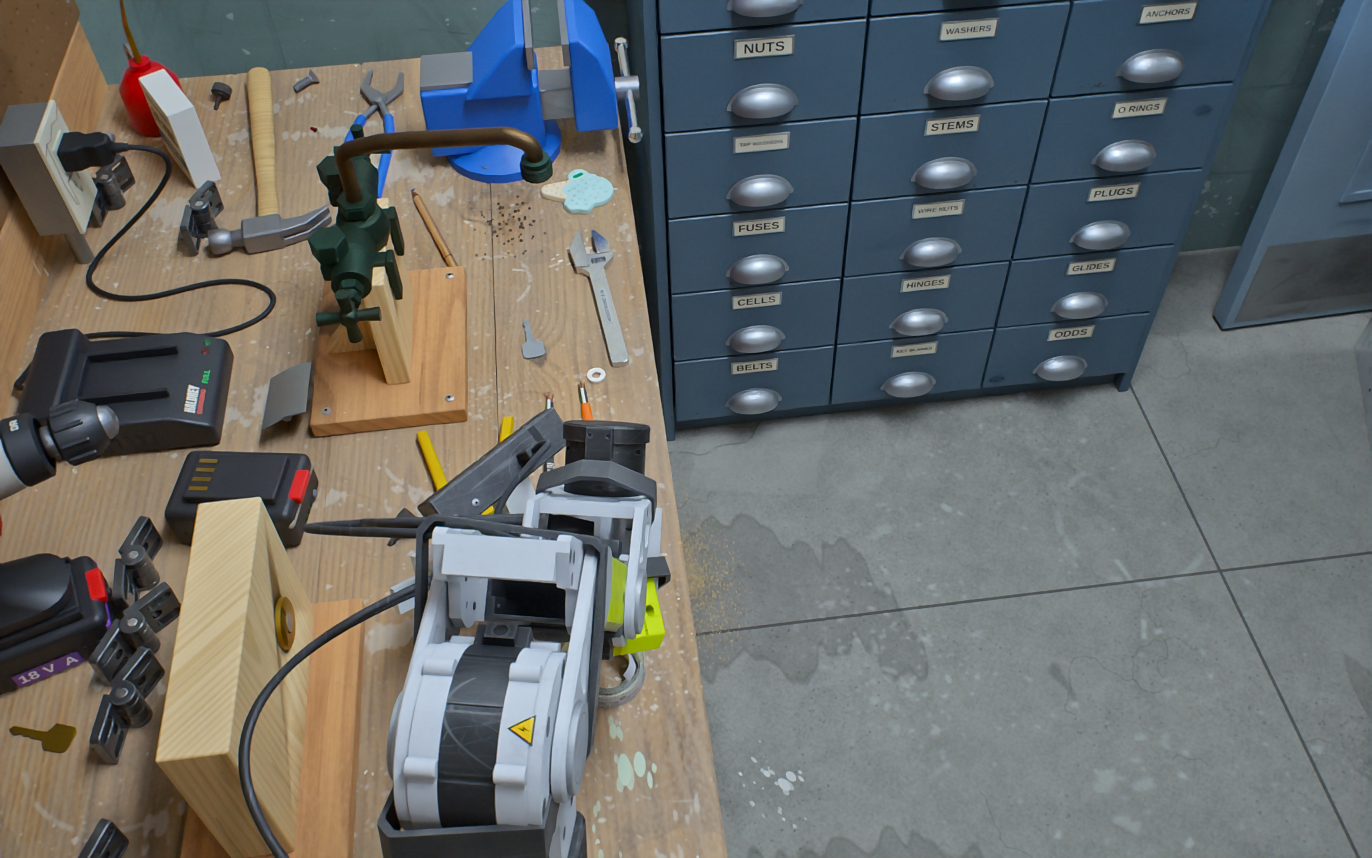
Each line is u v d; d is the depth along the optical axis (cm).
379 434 117.0
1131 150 189.6
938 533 217.6
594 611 59.4
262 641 86.7
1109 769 188.6
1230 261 262.2
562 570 56.0
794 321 210.2
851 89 176.2
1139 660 200.6
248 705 82.1
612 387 120.5
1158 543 215.5
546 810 53.3
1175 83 182.8
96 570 102.0
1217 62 180.9
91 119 148.7
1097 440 230.8
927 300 210.6
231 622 83.2
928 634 204.4
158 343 119.2
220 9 195.5
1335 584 209.5
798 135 181.1
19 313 124.8
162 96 136.3
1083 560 213.4
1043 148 188.9
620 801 93.1
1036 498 222.2
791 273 201.7
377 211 110.3
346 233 108.4
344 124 149.1
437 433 117.0
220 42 199.7
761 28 167.2
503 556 55.7
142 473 114.4
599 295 127.8
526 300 128.7
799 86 174.7
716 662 201.6
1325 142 213.9
